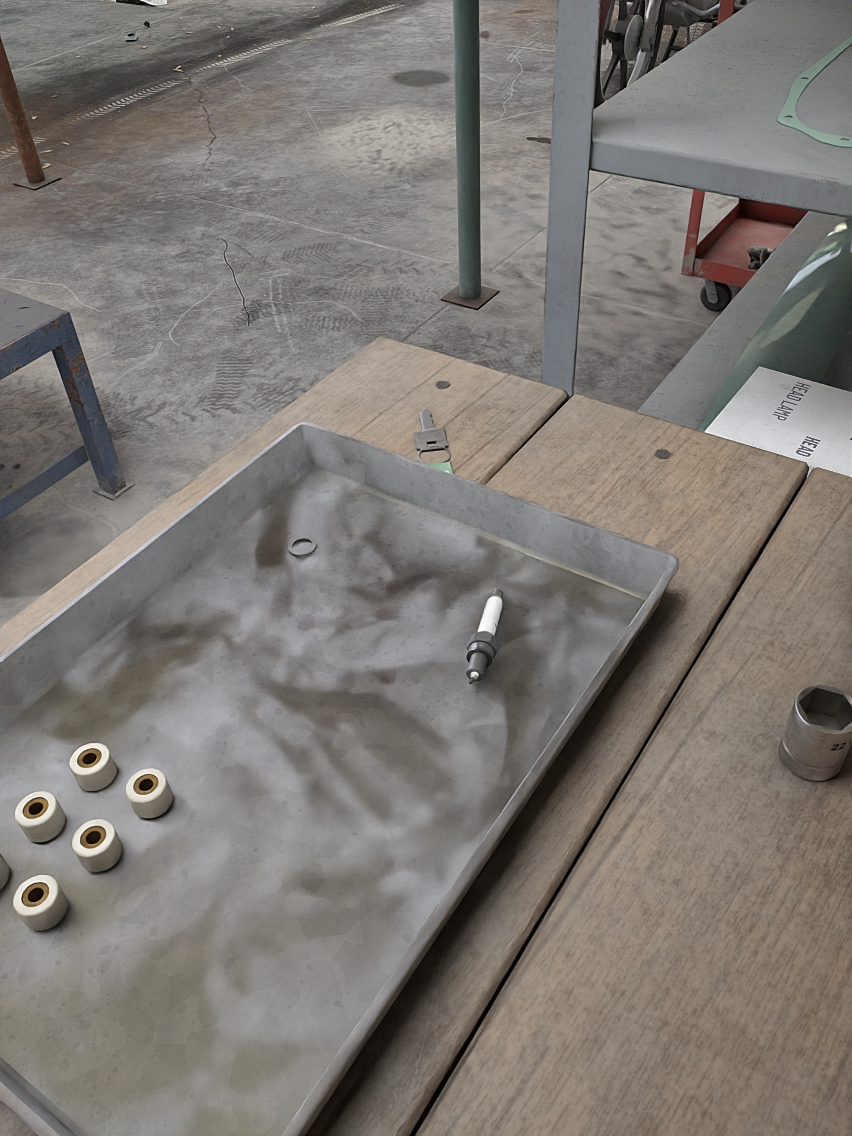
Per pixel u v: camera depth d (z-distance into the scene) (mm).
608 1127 363
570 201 804
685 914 424
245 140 3635
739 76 859
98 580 550
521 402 726
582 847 456
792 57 892
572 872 443
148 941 424
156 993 407
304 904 434
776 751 484
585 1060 381
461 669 531
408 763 487
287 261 2854
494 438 693
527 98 3834
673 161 739
